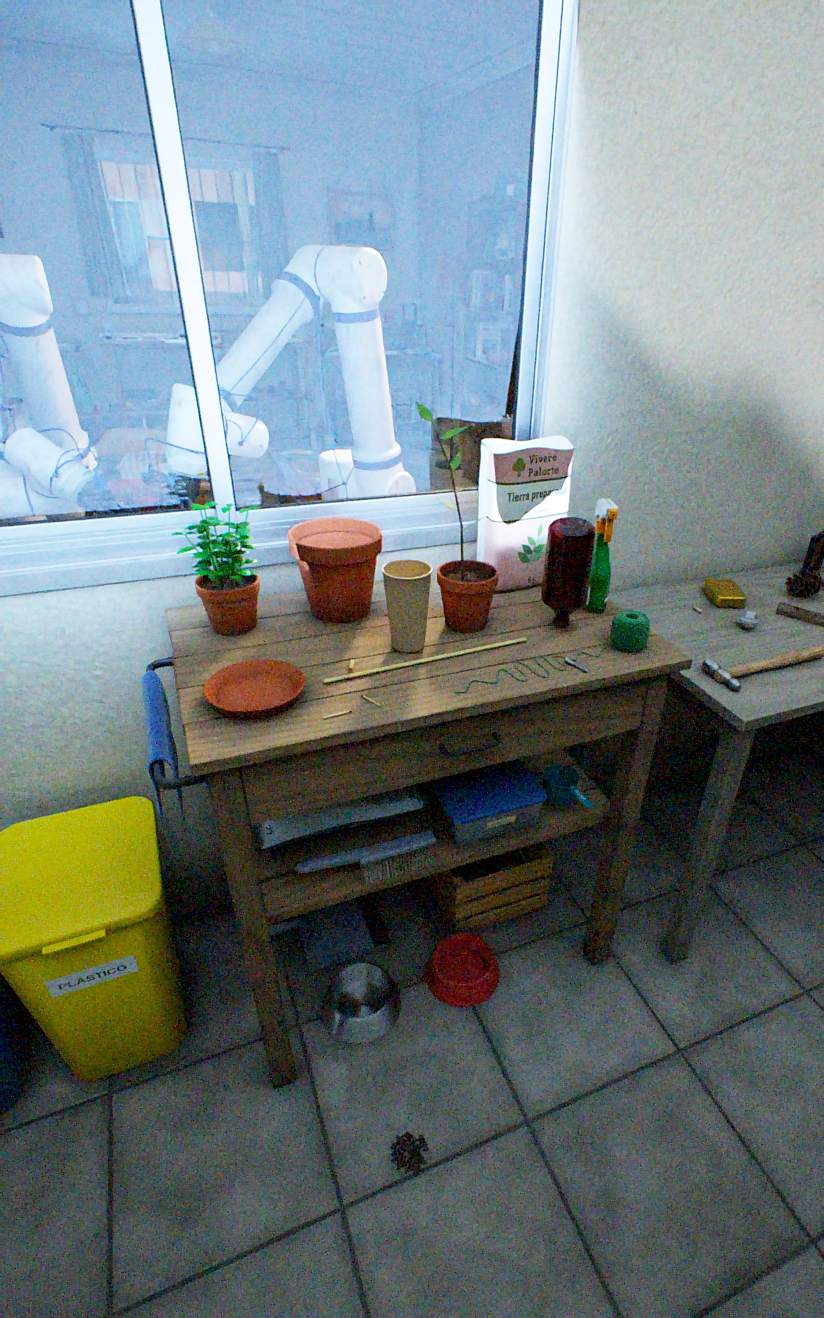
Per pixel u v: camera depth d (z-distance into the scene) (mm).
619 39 1229
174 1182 1334
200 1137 1402
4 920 1240
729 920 1924
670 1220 1314
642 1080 1537
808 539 2082
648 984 1743
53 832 1427
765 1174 1390
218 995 1669
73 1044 1391
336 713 1099
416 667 1231
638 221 1402
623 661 1281
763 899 1993
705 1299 1215
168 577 1375
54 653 1358
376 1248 1258
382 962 1765
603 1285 1229
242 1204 1307
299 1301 1190
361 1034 1575
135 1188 1323
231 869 1136
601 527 1377
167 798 1623
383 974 1675
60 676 1384
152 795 1603
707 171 1409
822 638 1666
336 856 1342
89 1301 1179
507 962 1780
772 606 1813
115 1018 1401
